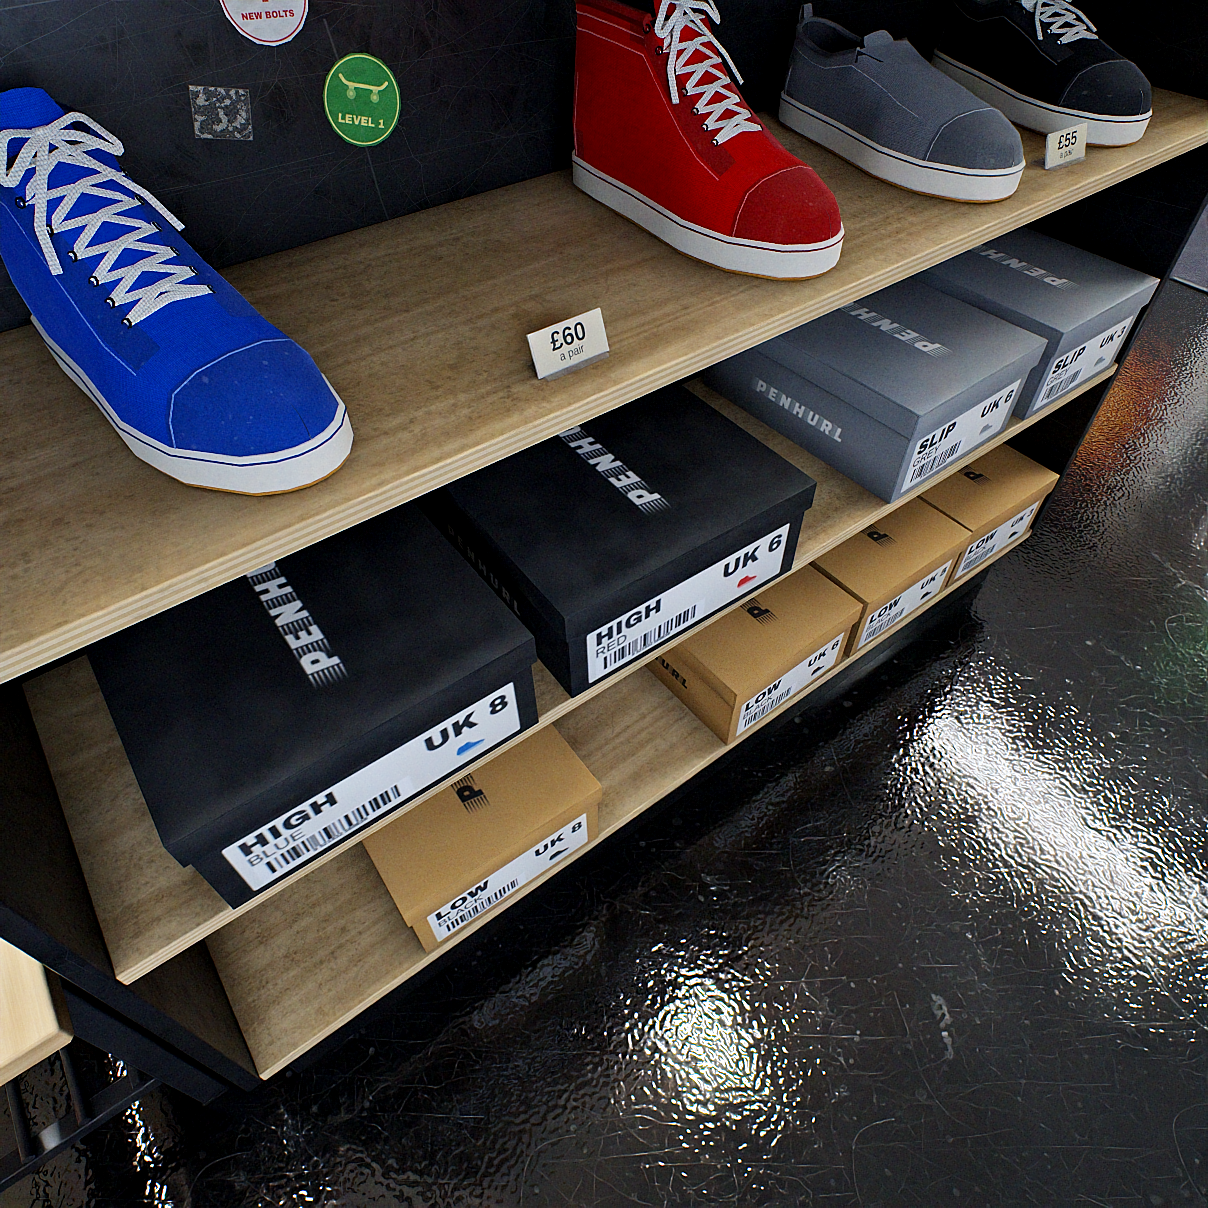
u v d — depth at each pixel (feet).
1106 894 3.593
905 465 2.968
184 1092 2.923
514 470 2.611
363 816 2.169
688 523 2.435
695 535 2.399
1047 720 4.210
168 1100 3.090
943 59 3.139
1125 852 3.723
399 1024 3.262
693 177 2.078
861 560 3.772
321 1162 2.954
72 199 1.454
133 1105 3.080
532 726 2.431
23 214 1.438
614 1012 3.285
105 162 1.505
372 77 2.139
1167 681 4.371
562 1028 3.247
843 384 2.978
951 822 3.831
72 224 1.458
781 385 3.257
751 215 2.036
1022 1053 3.173
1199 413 6.012
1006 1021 3.250
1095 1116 3.029
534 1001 3.316
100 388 1.558
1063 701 4.289
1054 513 5.284
